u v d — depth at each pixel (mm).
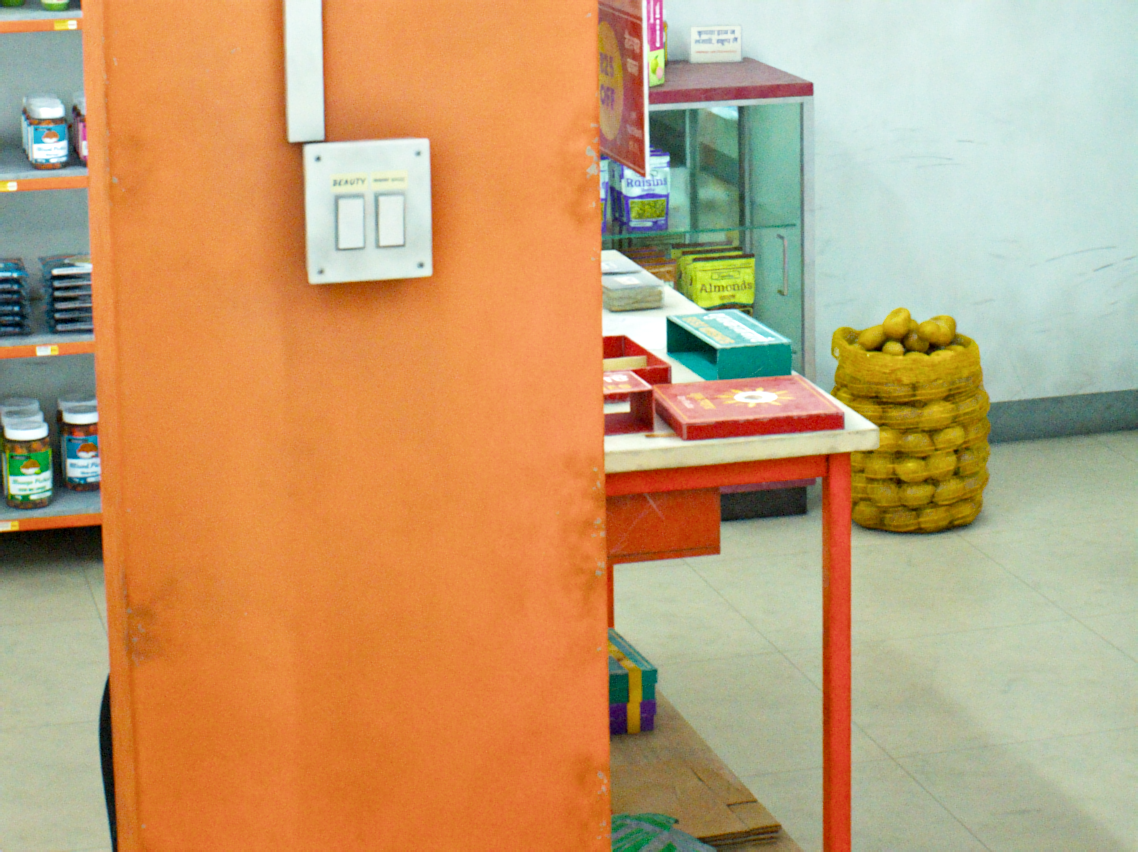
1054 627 5798
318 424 2751
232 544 2739
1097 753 5112
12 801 4920
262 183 2714
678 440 3946
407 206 2712
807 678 5526
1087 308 7225
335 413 2755
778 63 6934
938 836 4756
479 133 2768
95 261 2827
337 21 2719
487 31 2760
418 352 2772
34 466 6157
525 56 2773
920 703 5382
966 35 7062
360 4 2723
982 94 7089
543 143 2786
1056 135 7154
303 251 2731
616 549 3980
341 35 2721
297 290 2733
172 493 2719
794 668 5583
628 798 4326
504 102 2771
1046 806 4875
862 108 7005
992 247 7136
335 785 2791
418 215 2716
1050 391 7219
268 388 2735
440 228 2766
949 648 5684
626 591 6066
